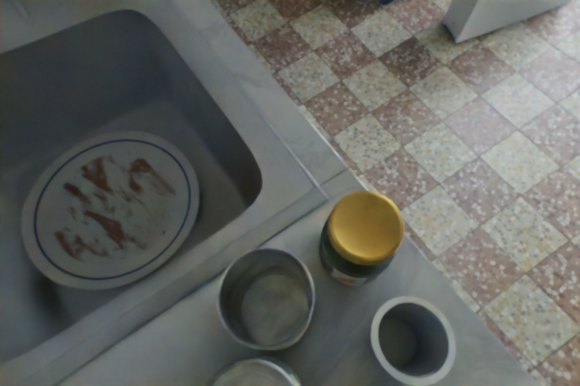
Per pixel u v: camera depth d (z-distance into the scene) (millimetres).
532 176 1412
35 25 538
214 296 391
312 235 413
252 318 378
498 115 1516
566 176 1408
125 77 626
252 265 331
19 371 368
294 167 442
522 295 1252
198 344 374
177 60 539
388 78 1602
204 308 387
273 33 1715
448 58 1631
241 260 299
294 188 431
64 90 589
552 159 1437
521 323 1220
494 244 1317
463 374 359
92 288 532
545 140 1467
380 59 1642
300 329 273
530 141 1467
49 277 540
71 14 541
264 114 477
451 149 1464
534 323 1219
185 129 652
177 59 536
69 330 379
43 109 592
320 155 452
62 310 535
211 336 376
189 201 581
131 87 642
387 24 1715
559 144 1458
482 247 1314
